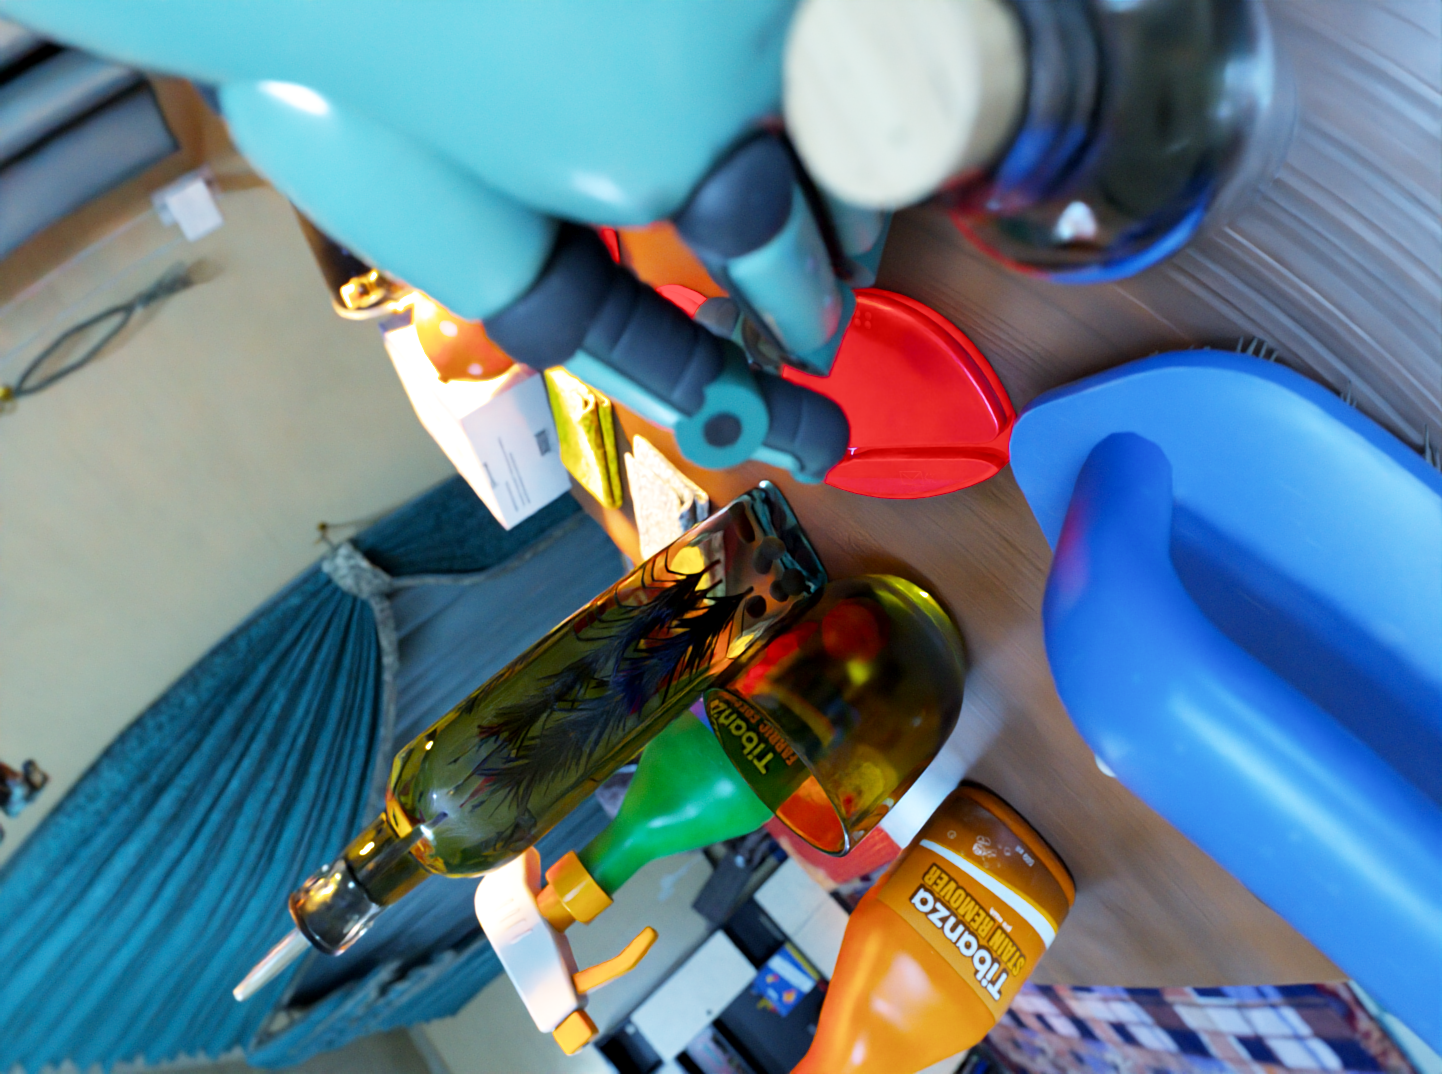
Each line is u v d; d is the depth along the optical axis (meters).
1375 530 0.055
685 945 3.869
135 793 0.738
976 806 0.235
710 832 0.261
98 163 0.280
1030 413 0.095
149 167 0.357
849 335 0.142
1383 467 0.051
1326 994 0.855
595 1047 3.085
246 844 1.045
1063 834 0.215
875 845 1.376
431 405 0.407
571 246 0.050
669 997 3.291
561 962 0.227
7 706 0.564
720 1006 3.293
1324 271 0.060
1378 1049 0.771
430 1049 3.304
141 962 0.908
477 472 0.399
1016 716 0.200
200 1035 1.268
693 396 0.068
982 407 0.126
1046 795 0.211
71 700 0.677
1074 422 0.088
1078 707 0.071
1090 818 0.196
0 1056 0.618
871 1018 0.197
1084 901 0.228
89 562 0.607
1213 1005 1.206
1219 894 0.157
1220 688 0.052
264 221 0.554
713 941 3.475
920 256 0.122
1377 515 0.054
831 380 0.158
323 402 0.822
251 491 0.806
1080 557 0.070
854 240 0.072
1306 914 0.050
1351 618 0.064
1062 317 0.105
